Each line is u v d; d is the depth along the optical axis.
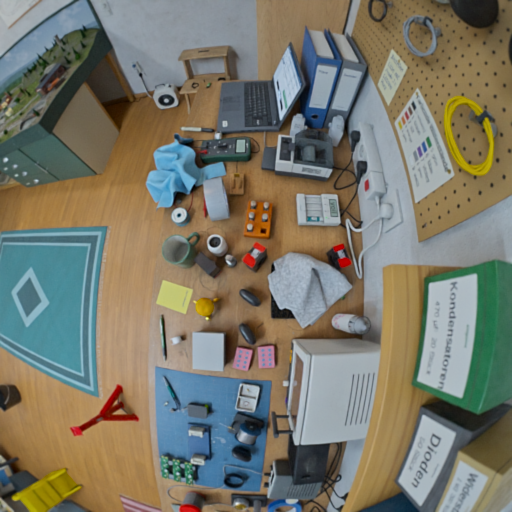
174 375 0.594
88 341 1.333
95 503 0.890
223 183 0.666
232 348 0.612
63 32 0.823
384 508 0.099
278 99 0.746
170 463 0.495
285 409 0.563
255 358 0.604
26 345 1.311
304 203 0.676
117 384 1.260
